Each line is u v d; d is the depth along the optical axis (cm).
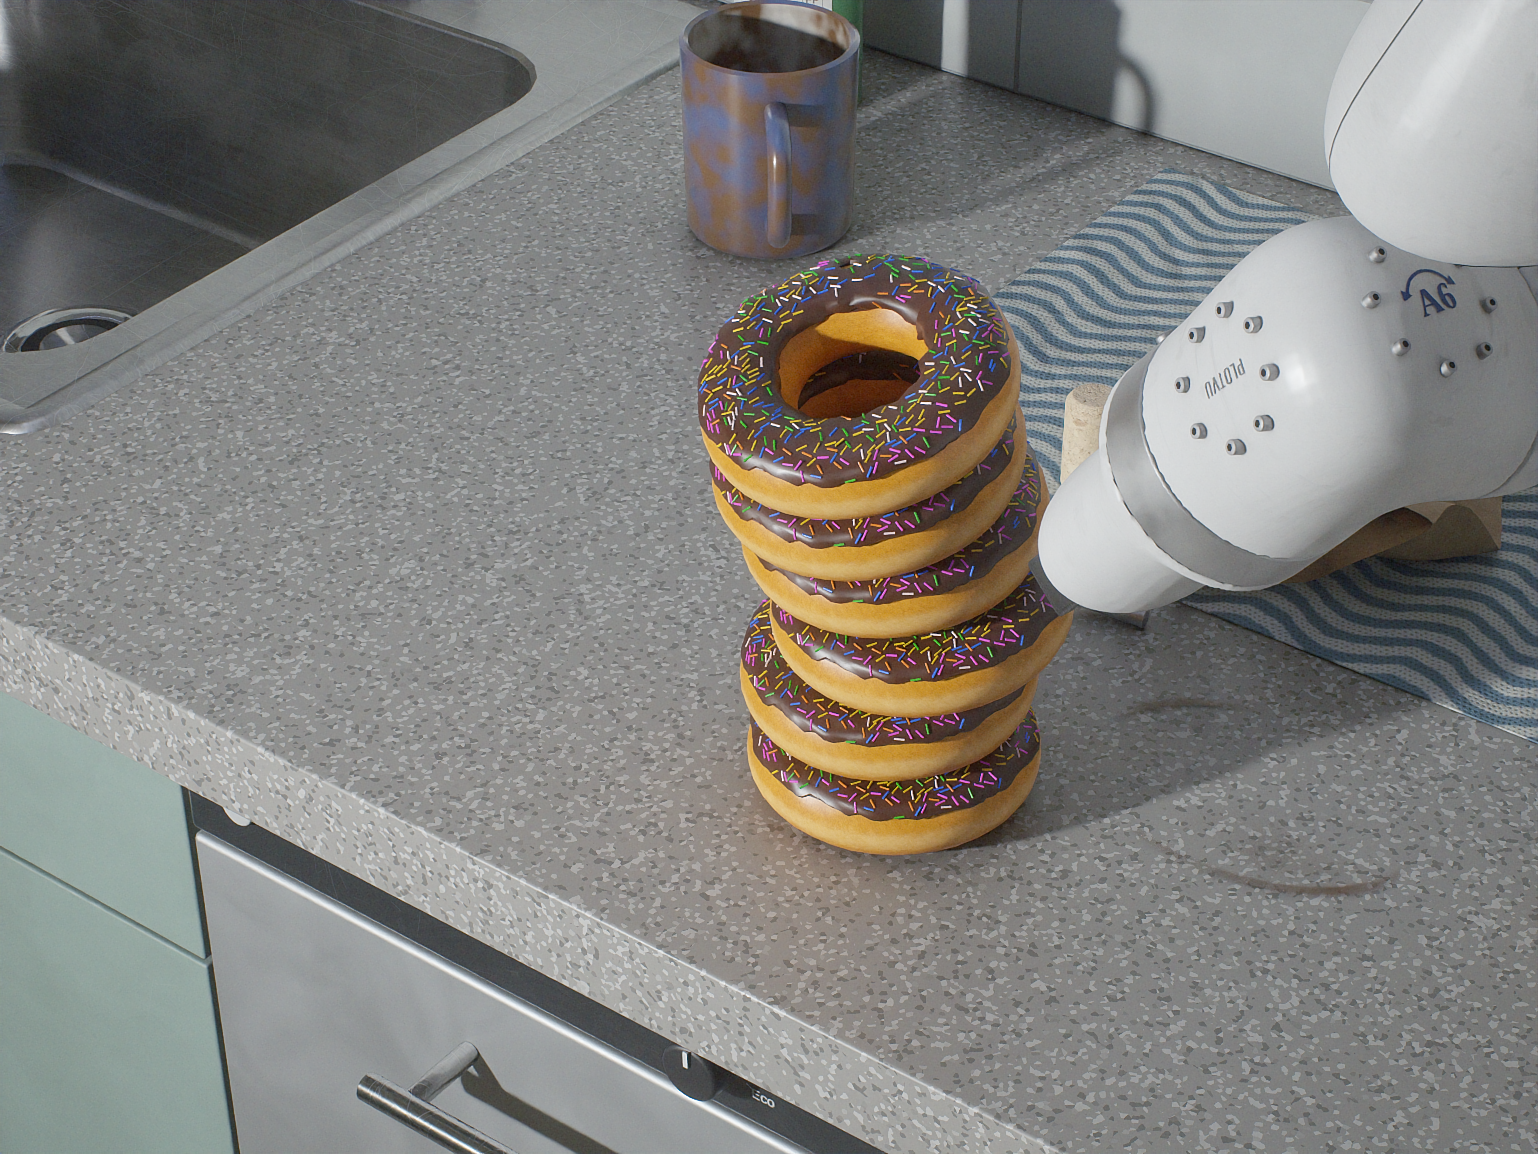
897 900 103.9
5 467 126.2
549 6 162.6
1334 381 79.5
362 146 168.1
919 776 103.1
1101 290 137.9
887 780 103.4
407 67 163.4
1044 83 153.0
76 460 126.6
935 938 102.3
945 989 100.3
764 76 134.5
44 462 126.5
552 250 141.2
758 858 105.7
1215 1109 95.7
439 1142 114.5
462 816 107.6
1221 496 84.1
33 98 183.4
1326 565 117.4
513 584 119.2
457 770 109.7
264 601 118.3
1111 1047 98.0
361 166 168.8
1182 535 86.2
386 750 110.7
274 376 132.1
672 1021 103.3
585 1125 116.1
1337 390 79.5
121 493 124.6
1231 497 83.8
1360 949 101.8
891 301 97.4
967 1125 96.4
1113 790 108.7
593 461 126.5
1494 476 83.8
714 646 115.9
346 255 140.7
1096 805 108.0
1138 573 89.1
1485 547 119.1
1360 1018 99.1
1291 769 109.7
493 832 106.9
